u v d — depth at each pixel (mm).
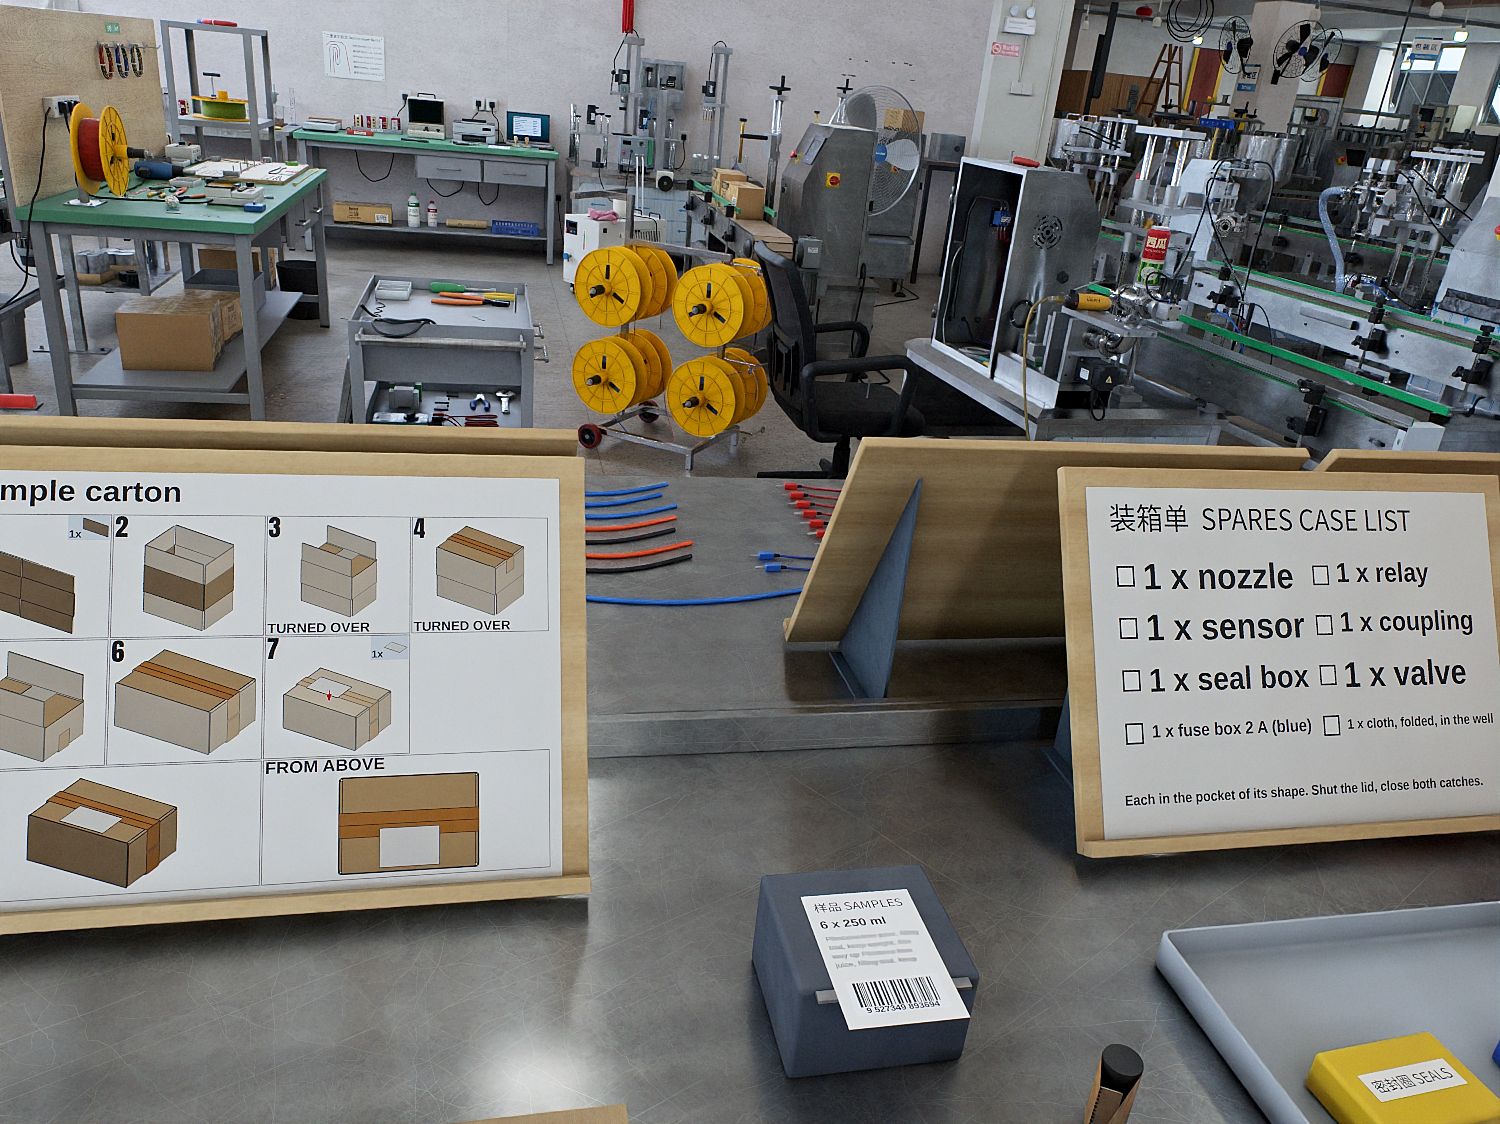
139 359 4256
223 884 772
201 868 770
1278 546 995
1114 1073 662
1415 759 1006
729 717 1017
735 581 1386
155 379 4179
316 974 744
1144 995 798
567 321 6602
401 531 823
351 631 808
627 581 1356
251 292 4005
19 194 3731
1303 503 1005
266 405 4595
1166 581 965
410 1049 696
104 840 758
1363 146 10771
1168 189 3595
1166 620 961
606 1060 702
